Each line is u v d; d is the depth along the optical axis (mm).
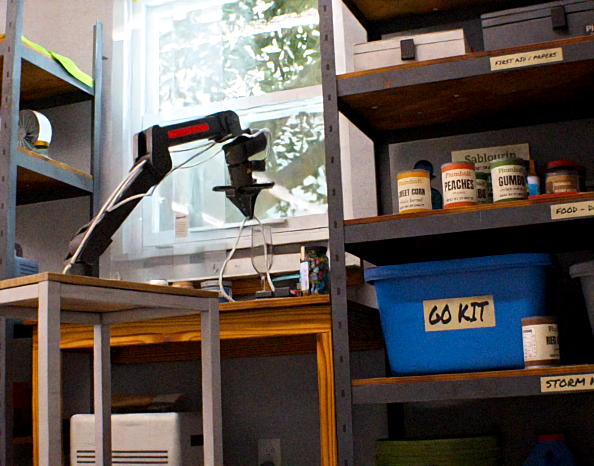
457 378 1928
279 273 2589
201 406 2681
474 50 2571
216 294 1994
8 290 1724
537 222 1924
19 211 3045
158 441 2320
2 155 2468
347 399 2003
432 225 2006
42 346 1631
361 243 2306
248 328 2203
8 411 2336
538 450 2069
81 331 2371
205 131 2216
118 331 2331
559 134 2443
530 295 2002
